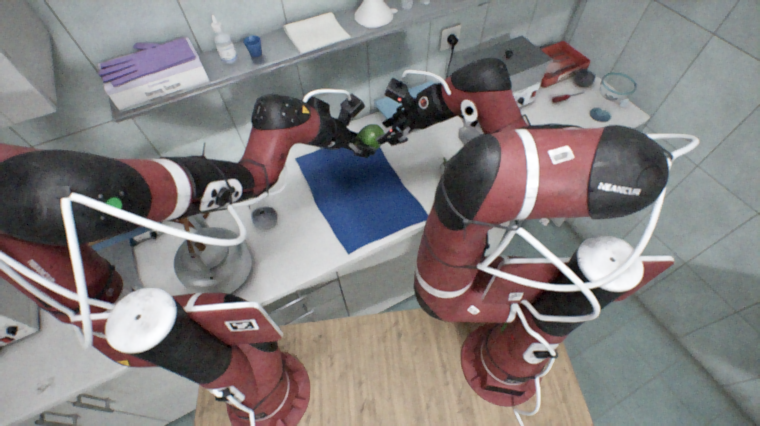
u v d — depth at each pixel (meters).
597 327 1.947
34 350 1.053
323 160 1.406
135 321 0.470
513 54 1.404
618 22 1.520
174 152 1.245
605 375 1.825
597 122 1.495
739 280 1.512
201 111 1.183
